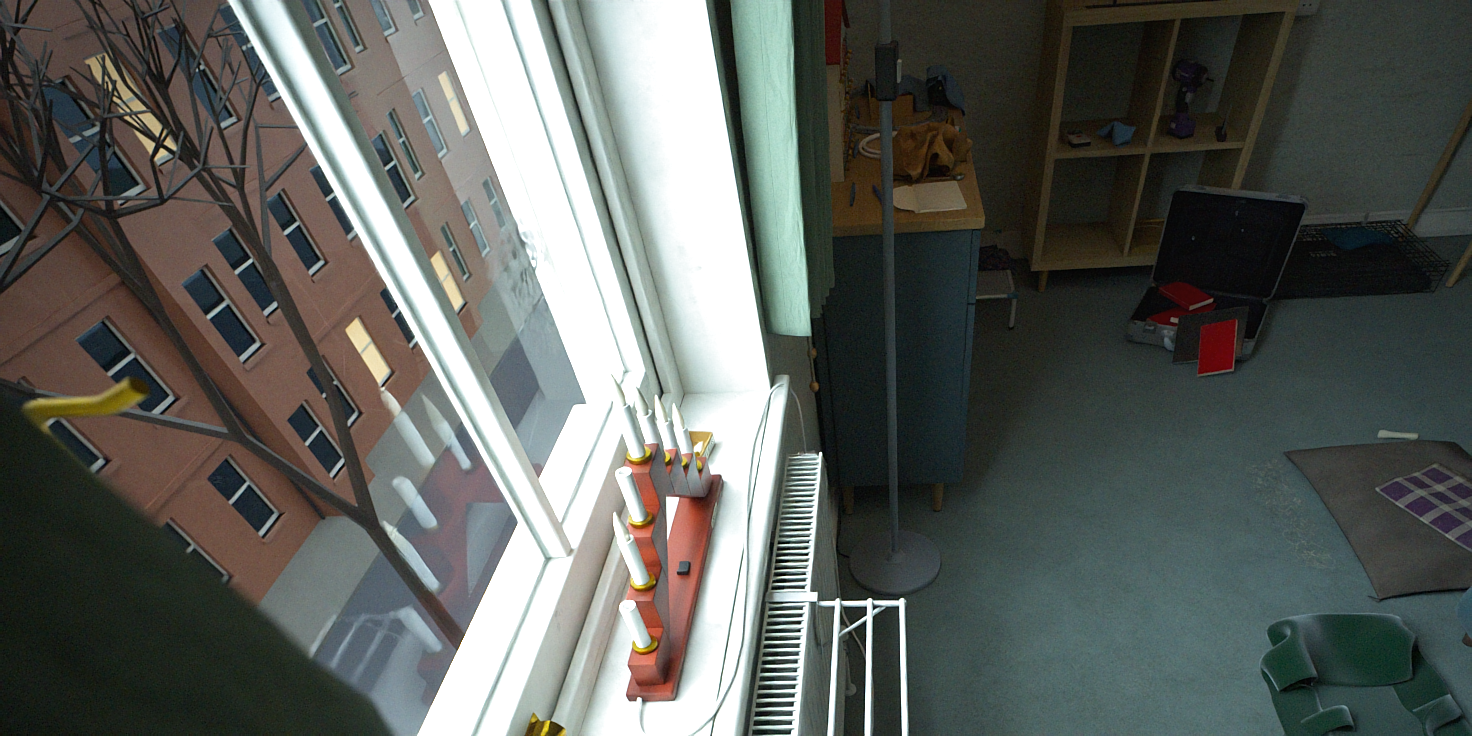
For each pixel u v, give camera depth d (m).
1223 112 2.672
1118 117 2.782
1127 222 2.757
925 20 2.566
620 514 0.956
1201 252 2.627
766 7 0.834
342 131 0.496
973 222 1.497
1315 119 2.778
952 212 1.513
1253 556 1.960
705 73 0.854
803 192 1.031
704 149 0.915
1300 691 1.672
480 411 0.667
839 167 1.636
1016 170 2.927
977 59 2.650
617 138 0.907
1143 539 2.026
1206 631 1.807
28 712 0.107
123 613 0.105
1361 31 2.572
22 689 0.105
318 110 0.487
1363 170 2.910
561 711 0.752
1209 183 2.799
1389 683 1.666
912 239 1.532
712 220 0.980
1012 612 1.884
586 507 0.870
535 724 0.713
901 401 1.834
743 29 0.853
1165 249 2.695
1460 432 2.242
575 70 0.814
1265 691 1.686
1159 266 2.750
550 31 0.782
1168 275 2.736
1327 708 1.611
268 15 0.448
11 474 0.088
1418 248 2.790
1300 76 2.675
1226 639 1.788
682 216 0.976
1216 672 1.728
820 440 1.959
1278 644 1.684
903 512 2.156
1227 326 2.461
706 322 1.091
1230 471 2.188
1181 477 2.184
